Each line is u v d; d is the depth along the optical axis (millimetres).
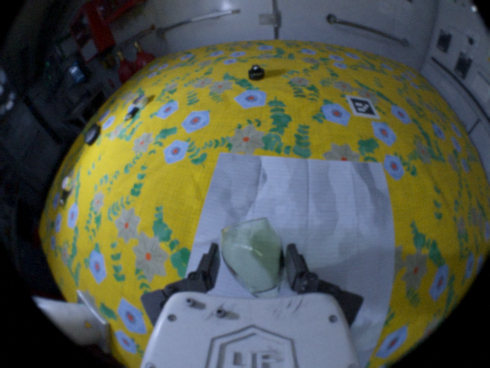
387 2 371
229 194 208
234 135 278
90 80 1249
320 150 235
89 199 211
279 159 235
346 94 325
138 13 684
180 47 924
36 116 990
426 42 392
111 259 134
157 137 304
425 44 410
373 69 427
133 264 137
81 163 292
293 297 51
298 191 198
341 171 205
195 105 358
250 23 750
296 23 733
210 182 223
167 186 225
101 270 114
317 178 205
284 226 171
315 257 138
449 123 206
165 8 658
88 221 175
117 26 736
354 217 158
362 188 181
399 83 362
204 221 185
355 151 223
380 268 99
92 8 429
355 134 245
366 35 636
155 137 305
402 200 148
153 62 794
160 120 343
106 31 707
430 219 104
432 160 165
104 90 1343
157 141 296
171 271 138
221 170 234
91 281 89
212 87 404
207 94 383
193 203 204
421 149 190
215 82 422
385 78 382
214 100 360
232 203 199
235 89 380
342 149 230
